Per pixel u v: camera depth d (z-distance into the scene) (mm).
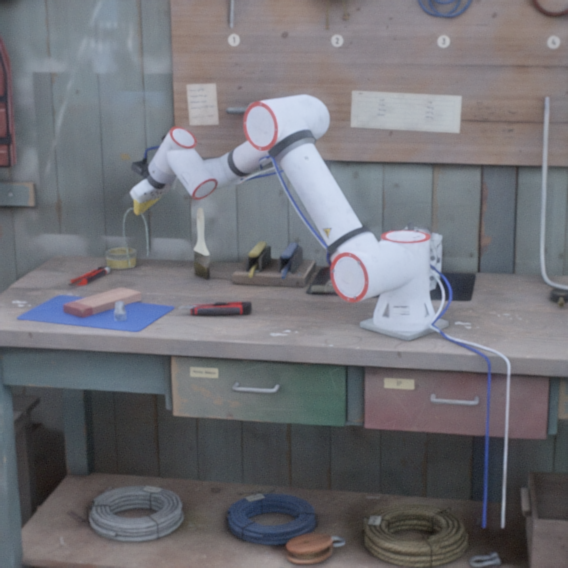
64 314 3227
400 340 3007
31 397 3894
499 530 3508
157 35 3614
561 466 3726
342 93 3536
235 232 3727
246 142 3348
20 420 3767
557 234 3546
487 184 3546
